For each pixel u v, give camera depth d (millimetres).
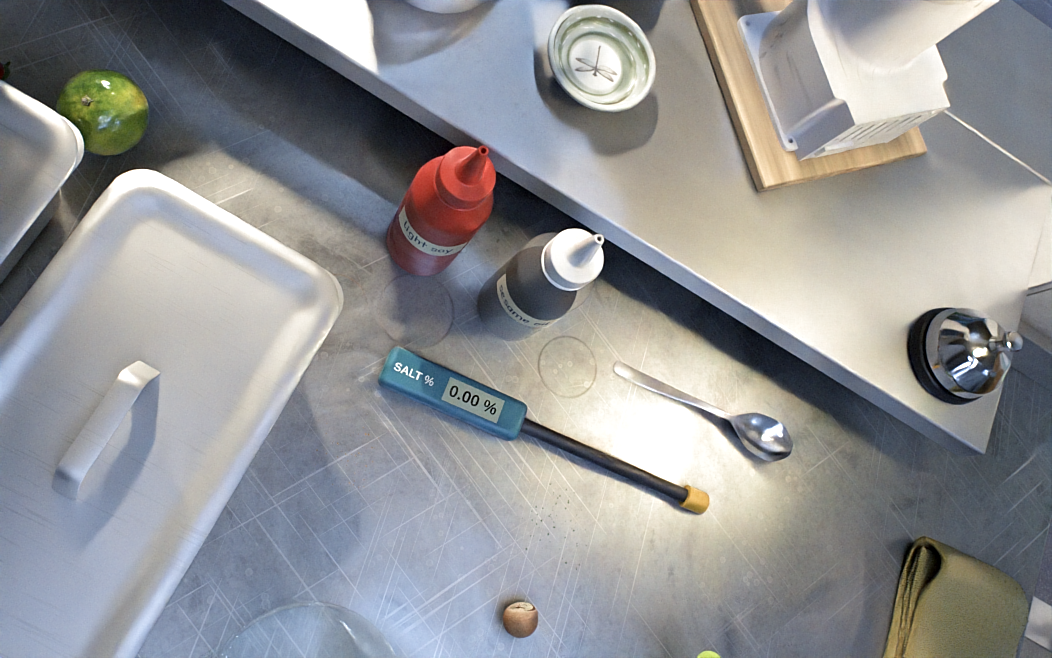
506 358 742
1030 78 893
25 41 684
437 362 723
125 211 579
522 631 668
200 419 564
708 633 738
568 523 724
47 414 537
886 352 754
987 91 869
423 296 733
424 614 672
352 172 740
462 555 691
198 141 706
